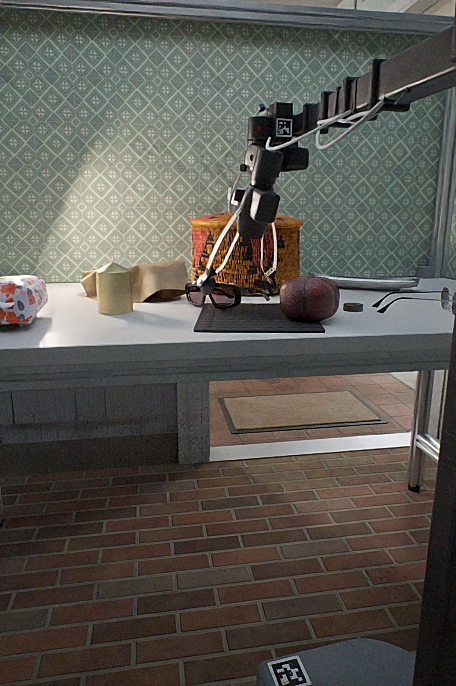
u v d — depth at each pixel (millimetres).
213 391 2691
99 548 1412
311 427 2223
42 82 1272
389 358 819
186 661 1054
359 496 1680
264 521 1540
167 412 1845
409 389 2732
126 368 751
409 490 1718
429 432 2174
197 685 1000
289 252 1187
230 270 1155
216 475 1814
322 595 1239
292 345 774
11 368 723
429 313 971
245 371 783
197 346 750
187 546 1422
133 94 1312
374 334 795
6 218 1336
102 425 1825
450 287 1338
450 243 1512
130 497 1670
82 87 1289
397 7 2743
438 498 503
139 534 1475
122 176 1357
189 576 1303
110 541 1443
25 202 1334
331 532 1487
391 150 1457
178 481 1772
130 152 1345
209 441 1930
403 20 1346
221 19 1289
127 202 1375
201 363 768
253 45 1330
